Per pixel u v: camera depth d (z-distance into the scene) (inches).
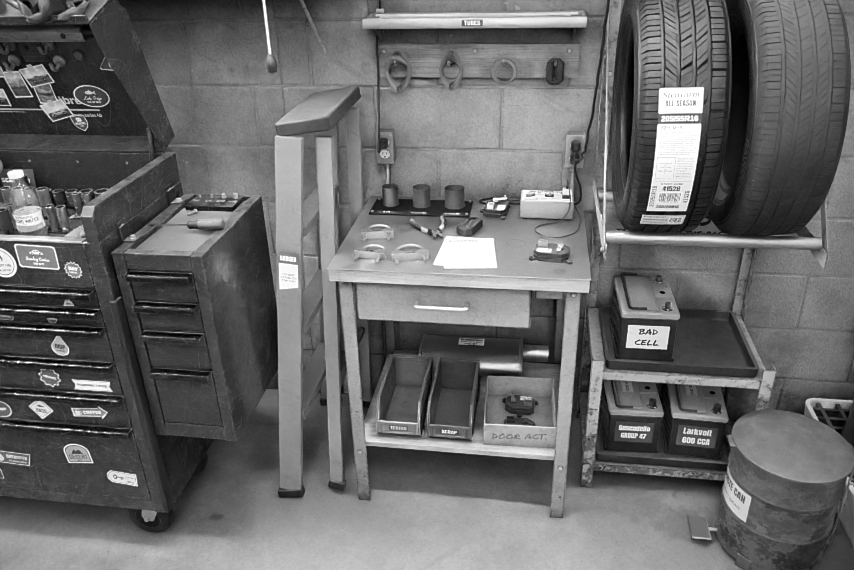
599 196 84.16
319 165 76.20
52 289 71.03
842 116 60.13
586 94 87.38
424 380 91.67
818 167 62.21
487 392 94.79
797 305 95.66
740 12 66.59
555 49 84.73
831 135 60.66
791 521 76.58
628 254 96.00
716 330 93.10
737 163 83.30
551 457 86.17
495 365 97.36
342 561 84.83
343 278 77.54
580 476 95.36
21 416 80.08
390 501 93.19
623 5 74.18
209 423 77.34
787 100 60.44
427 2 85.34
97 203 67.52
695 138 62.21
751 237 71.83
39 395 77.13
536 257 77.41
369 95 91.51
